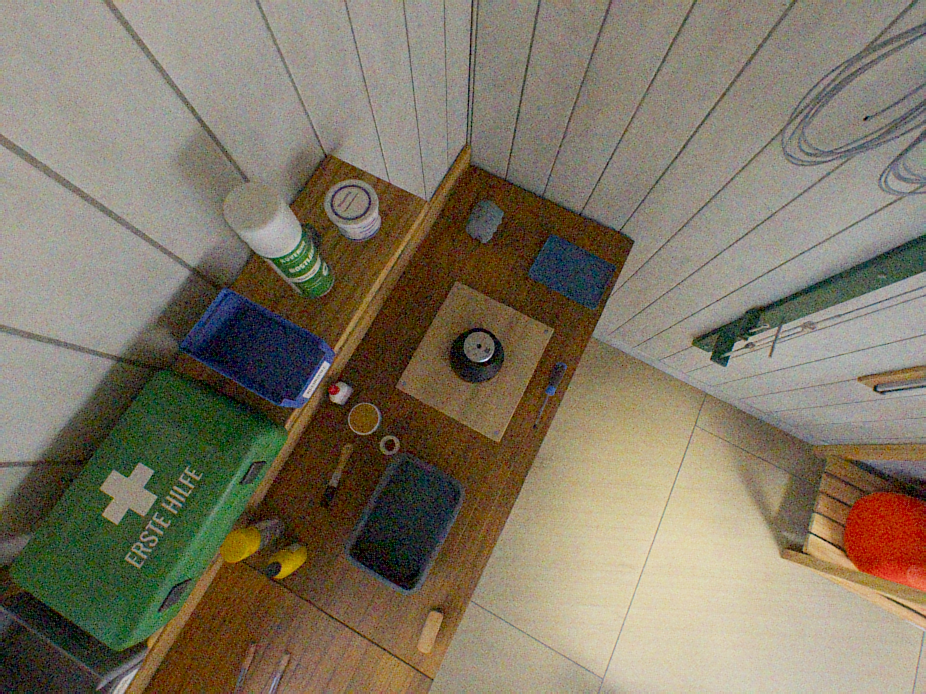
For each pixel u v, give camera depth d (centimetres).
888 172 74.7
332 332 59.6
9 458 43.3
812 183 88.8
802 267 110.2
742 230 109.0
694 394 209.7
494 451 113.4
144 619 42.6
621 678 175.8
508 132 118.6
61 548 43.8
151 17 36.3
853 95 71.6
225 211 42.7
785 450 202.8
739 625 182.0
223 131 48.3
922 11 59.1
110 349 48.2
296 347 58.5
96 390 49.1
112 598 42.6
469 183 136.6
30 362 40.7
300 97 57.1
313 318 60.2
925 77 65.1
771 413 196.4
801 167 86.9
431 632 98.5
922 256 88.2
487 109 114.8
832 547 180.2
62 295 40.5
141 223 44.4
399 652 100.2
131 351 51.1
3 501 45.0
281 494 109.4
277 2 46.8
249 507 103.3
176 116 42.5
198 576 49.5
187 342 51.8
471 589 104.1
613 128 100.6
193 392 48.5
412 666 99.7
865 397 148.3
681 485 197.5
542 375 119.4
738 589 185.8
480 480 111.3
